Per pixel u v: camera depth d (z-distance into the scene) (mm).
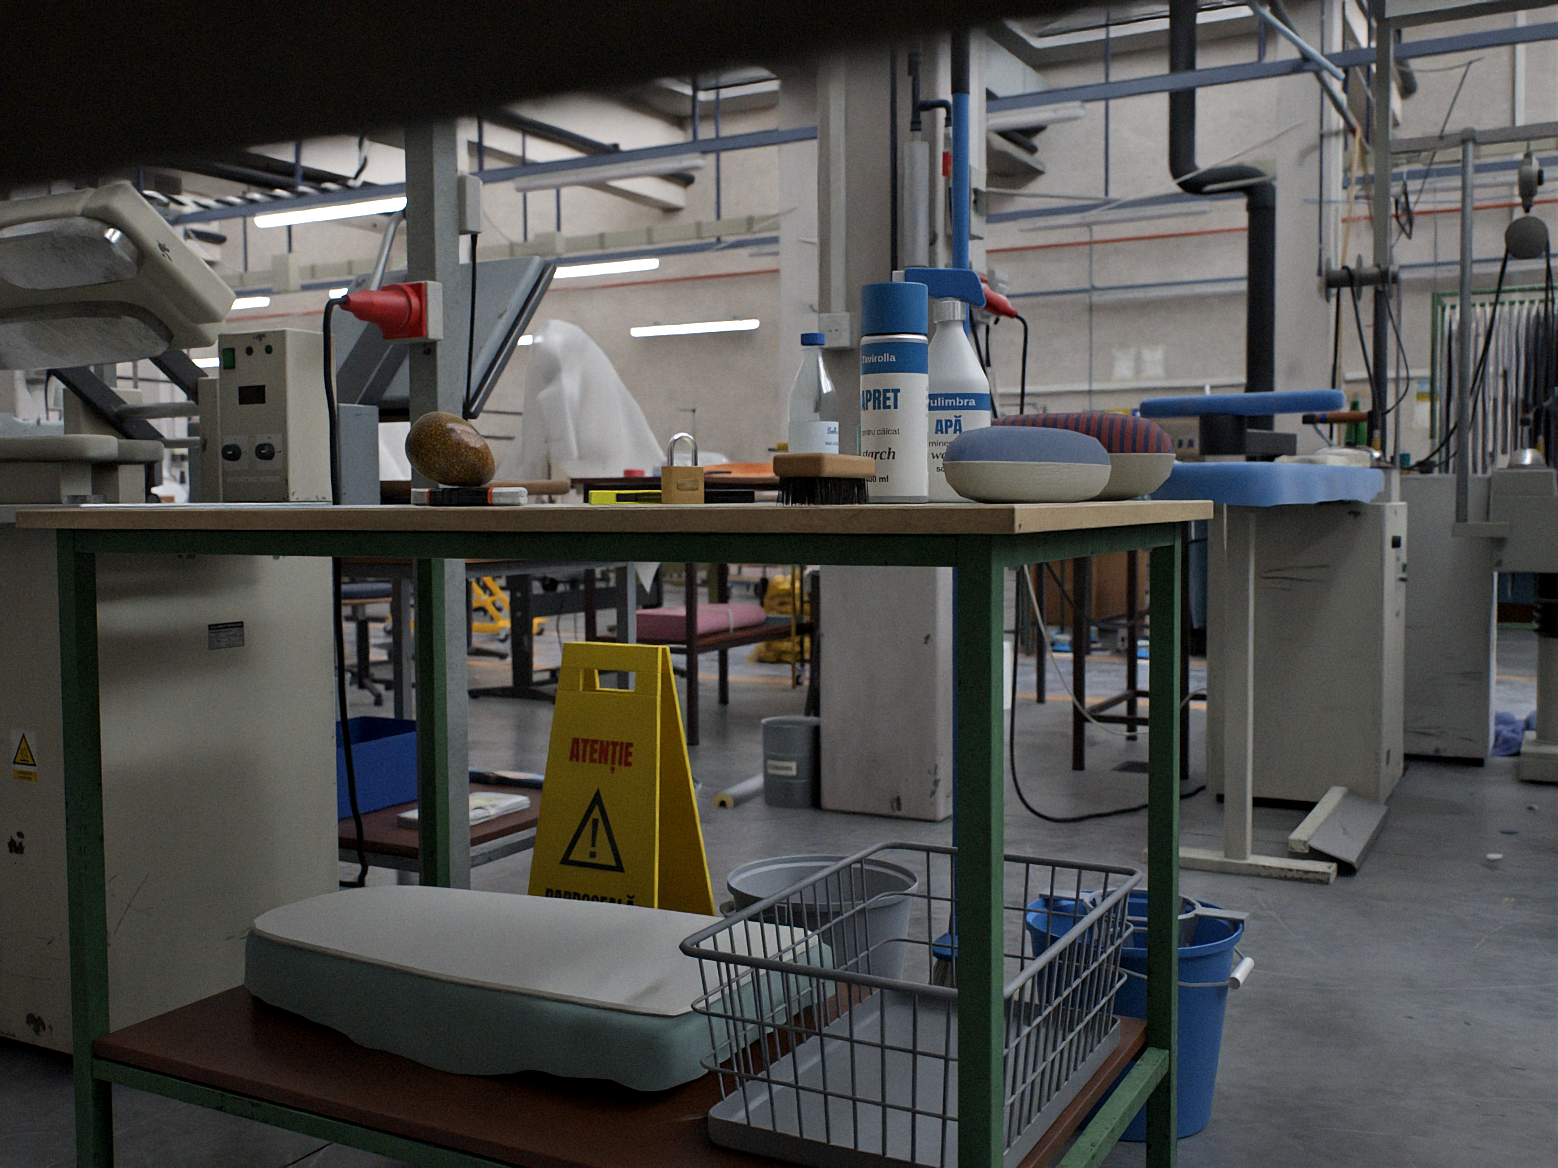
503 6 108
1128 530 1546
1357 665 3801
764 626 5524
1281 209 9533
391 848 2645
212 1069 1653
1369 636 3784
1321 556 3830
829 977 1350
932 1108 1523
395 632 3365
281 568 2411
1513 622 9162
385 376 2811
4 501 2125
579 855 2283
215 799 2303
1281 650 3888
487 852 2683
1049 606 8418
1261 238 10267
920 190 3643
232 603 2325
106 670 2128
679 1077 1520
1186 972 1875
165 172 126
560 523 1346
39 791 2159
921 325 1429
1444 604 4506
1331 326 9463
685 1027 1529
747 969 1687
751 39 99
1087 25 88
